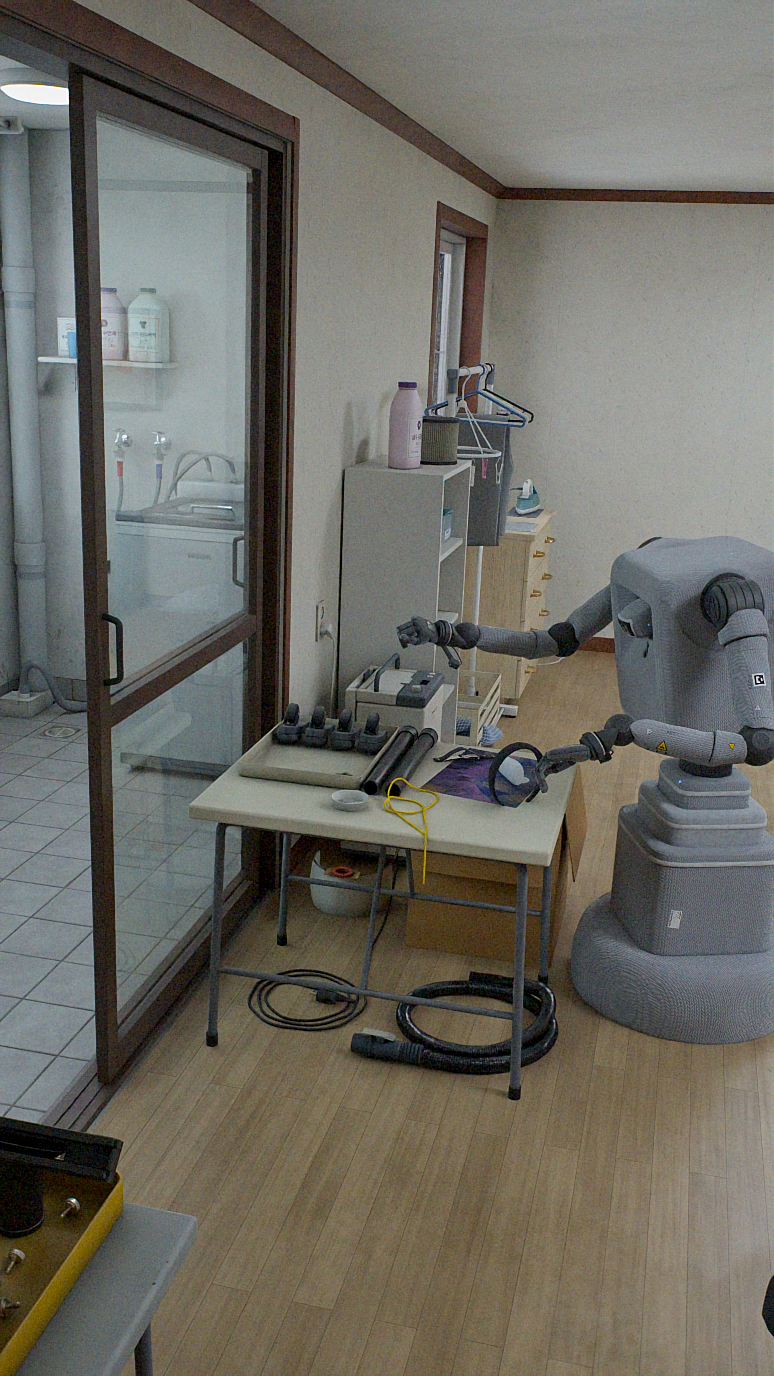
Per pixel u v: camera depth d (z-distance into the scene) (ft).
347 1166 8.410
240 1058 9.572
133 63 7.560
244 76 9.358
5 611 17.399
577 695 19.381
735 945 10.227
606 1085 9.432
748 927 10.196
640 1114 9.103
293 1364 6.816
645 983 10.060
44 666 17.057
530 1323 7.163
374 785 9.545
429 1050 9.544
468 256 19.875
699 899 10.055
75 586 17.572
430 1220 7.941
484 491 16.860
